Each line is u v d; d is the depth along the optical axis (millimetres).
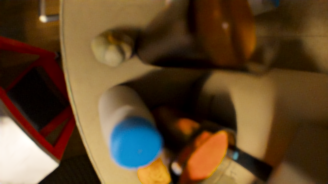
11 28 452
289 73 112
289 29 215
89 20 127
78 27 123
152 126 82
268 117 100
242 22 67
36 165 181
